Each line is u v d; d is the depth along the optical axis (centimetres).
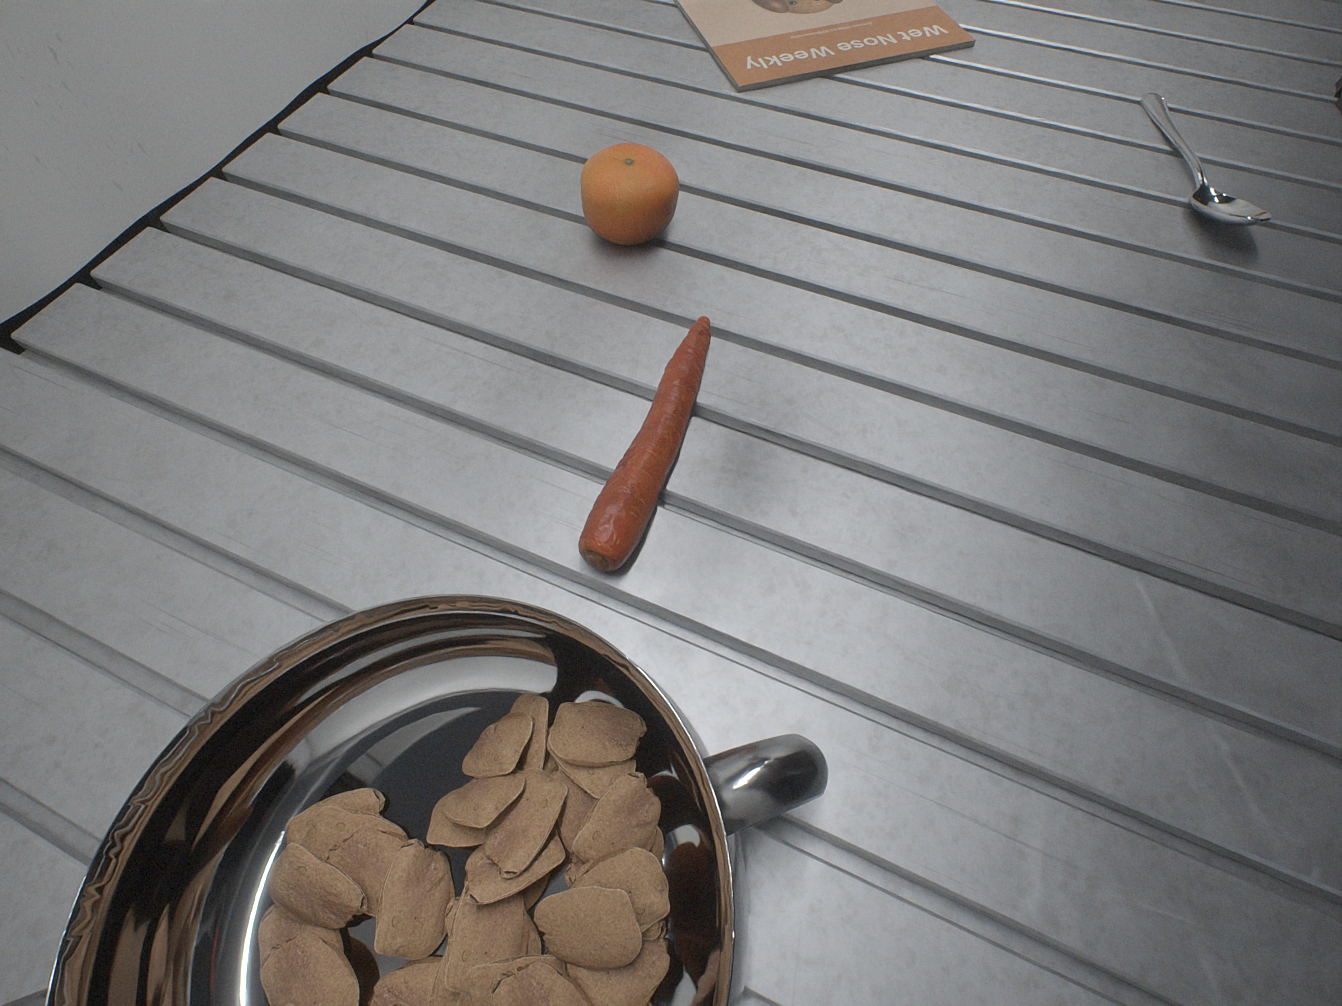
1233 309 40.4
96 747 28.1
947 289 41.4
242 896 24.9
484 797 24.6
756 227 44.5
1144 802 26.7
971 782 27.1
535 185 47.0
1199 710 29.7
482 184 47.1
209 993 23.2
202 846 24.5
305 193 46.7
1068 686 29.0
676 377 35.3
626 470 31.9
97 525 33.4
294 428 36.4
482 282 42.1
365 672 27.9
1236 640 30.0
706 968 23.4
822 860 25.8
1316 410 36.5
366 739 28.0
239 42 47.3
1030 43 56.8
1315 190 46.1
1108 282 41.7
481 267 42.8
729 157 48.5
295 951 23.3
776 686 29.1
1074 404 36.8
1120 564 33.3
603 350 39.1
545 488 34.3
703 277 42.2
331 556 32.5
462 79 54.9
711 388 37.6
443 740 28.0
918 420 36.4
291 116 51.5
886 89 53.3
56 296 88.5
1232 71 53.8
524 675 29.0
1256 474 34.4
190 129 46.0
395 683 28.5
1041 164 47.8
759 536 33.9
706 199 46.1
